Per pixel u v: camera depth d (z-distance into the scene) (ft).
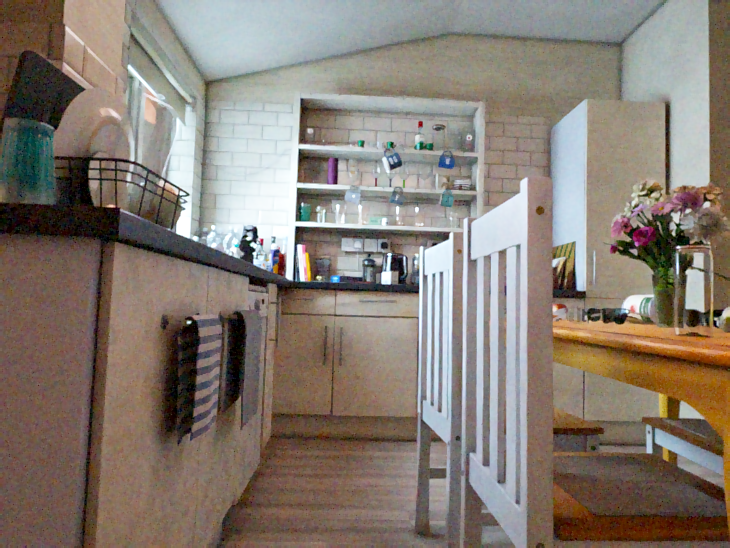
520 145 11.691
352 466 7.959
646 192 4.811
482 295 3.503
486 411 3.439
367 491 6.917
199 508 3.959
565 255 10.593
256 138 11.417
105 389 2.345
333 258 11.329
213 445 4.316
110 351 2.374
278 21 9.747
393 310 9.537
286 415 9.553
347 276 10.664
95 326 2.355
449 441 4.547
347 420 9.602
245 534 5.528
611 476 3.307
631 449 9.491
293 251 10.588
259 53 10.741
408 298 9.564
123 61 7.304
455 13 10.954
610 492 3.013
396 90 11.655
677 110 9.799
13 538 2.219
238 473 5.395
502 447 3.110
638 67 11.212
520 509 2.596
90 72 4.830
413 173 11.540
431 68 11.725
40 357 2.269
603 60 11.937
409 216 11.485
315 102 11.146
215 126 11.385
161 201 3.294
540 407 2.540
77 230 2.241
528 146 11.699
